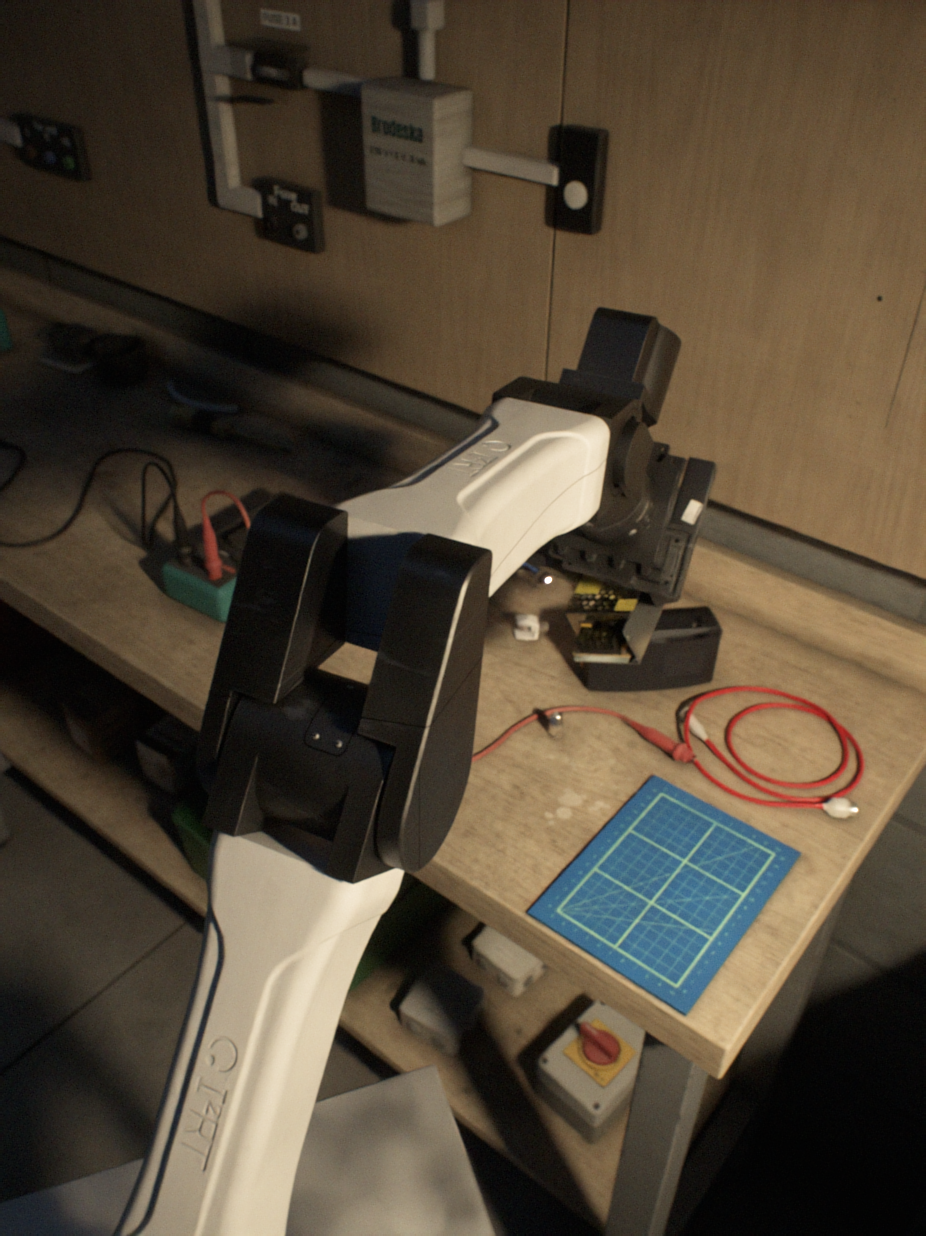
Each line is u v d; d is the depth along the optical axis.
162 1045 1.622
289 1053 0.397
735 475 0.973
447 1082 1.368
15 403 1.440
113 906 1.823
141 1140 1.508
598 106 0.886
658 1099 0.867
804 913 0.791
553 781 0.895
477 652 0.401
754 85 0.798
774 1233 1.414
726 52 0.800
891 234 0.787
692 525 0.740
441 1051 1.401
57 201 1.450
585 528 0.691
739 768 0.908
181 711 0.998
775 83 0.788
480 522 0.425
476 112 0.963
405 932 1.514
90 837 1.943
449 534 0.402
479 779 0.897
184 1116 0.401
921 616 0.970
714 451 0.975
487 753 0.919
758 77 0.794
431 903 1.538
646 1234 0.995
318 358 1.327
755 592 1.049
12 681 1.977
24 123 1.388
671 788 0.884
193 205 1.274
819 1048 1.351
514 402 0.548
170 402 1.444
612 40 0.851
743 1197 1.450
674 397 0.975
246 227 1.233
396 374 1.192
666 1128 0.881
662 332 0.636
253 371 1.391
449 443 1.233
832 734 0.941
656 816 0.860
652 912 0.786
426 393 1.176
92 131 1.328
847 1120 1.384
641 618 0.792
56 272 1.613
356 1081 1.578
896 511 0.890
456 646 0.378
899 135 0.752
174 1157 0.401
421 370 1.164
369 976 1.489
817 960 1.186
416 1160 0.612
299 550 0.392
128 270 1.422
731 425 0.951
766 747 0.928
